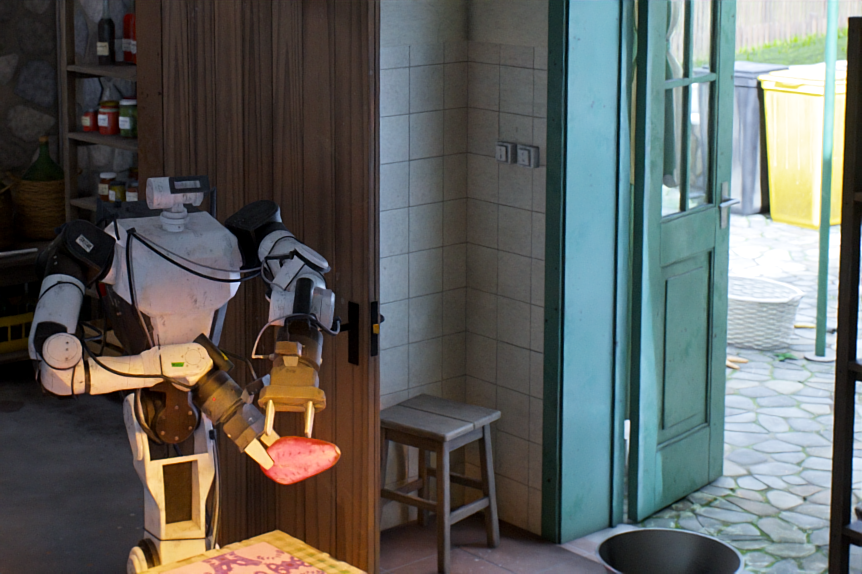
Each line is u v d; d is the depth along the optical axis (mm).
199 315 3617
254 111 4535
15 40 7645
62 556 5409
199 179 3589
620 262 5504
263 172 4526
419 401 5512
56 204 7436
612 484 5597
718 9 5769
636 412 5597
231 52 4596
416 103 5511
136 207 3753
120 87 7382
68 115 7000
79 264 3528
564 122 5312
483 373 5701
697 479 5928
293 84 4390
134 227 3619
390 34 5412
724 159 5882
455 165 5646
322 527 4451
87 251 3517
